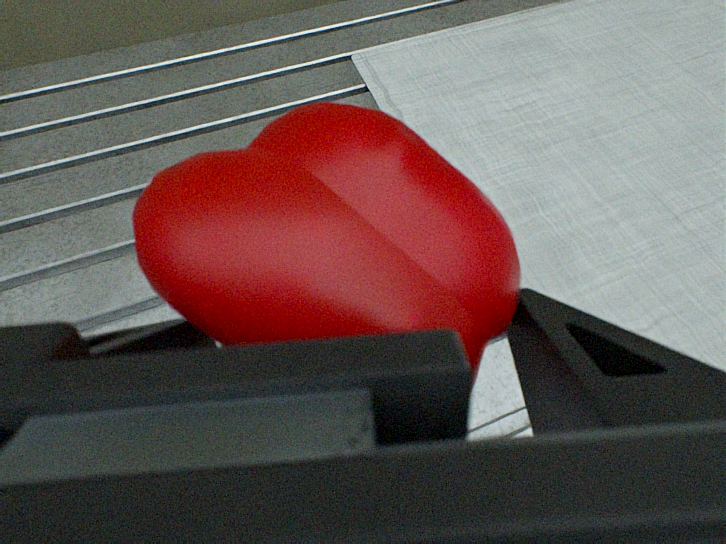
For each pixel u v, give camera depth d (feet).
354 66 1.148
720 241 0.849
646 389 0.228
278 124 0.277
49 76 1.121
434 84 1.103
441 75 1.123
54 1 1.239
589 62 1.150
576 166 0.954
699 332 0.749
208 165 0.246
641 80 1.110
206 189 0.237
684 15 1.265
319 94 1.088
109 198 0.923
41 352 0.174
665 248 0.841
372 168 0.252
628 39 1.204
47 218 0.906
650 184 0.927
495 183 0.928
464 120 1.033
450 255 0.255
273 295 0.226
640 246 0.843
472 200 0.267
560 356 0.260
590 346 0.283
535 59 1.158
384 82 1.108
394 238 0.251
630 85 1.100
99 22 1.323
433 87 1.097
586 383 0.236
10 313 0.771
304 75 1.128
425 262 0.253
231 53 1.201
